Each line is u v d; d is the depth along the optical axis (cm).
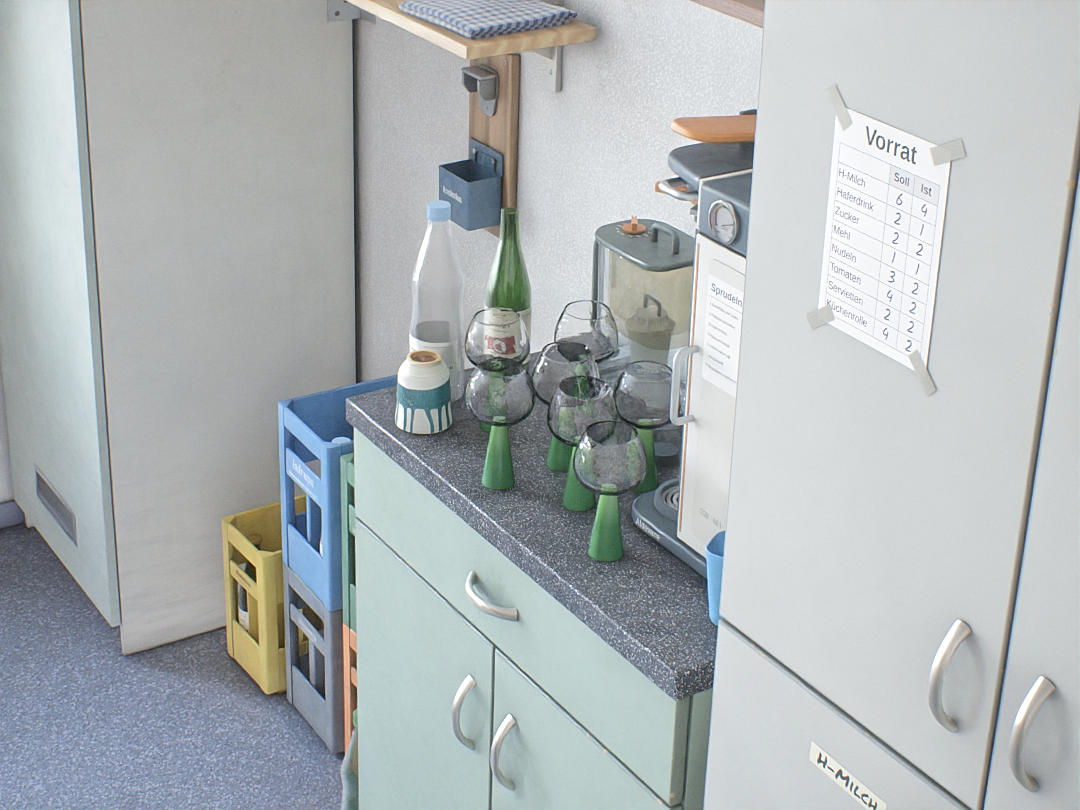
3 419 409.1
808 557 191.1
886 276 173.0
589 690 234.0
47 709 356.9
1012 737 165.6
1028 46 153.1
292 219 359.4
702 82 267.5
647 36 276.6
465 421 270.5
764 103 183.4
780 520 194.0
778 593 196.6
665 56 273.8
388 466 270.8
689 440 229.9
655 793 226.1
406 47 339.5
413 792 285.3
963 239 163.7
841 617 188.4
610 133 289.6
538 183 310.2
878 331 175.4
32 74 345.9
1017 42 154.0
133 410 355.5
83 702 359.2
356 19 353.9
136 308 348.4
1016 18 153.6
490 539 246.7
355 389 342.9
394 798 291.9
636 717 225.7
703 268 220.7
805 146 179.4
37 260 365.1
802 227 182.1
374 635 286.3
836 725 192.4
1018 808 171.2
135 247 344.0
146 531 366.2
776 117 182.2
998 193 159.1
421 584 269.0
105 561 364.9
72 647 375.9
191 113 340.7
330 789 337.4
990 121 158.3
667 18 271.6
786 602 195.7
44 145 347.7
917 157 166.5
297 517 346.2
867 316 176.3
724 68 262.7
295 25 345.6
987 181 159.9
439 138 335.5
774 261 186.8
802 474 189.4
